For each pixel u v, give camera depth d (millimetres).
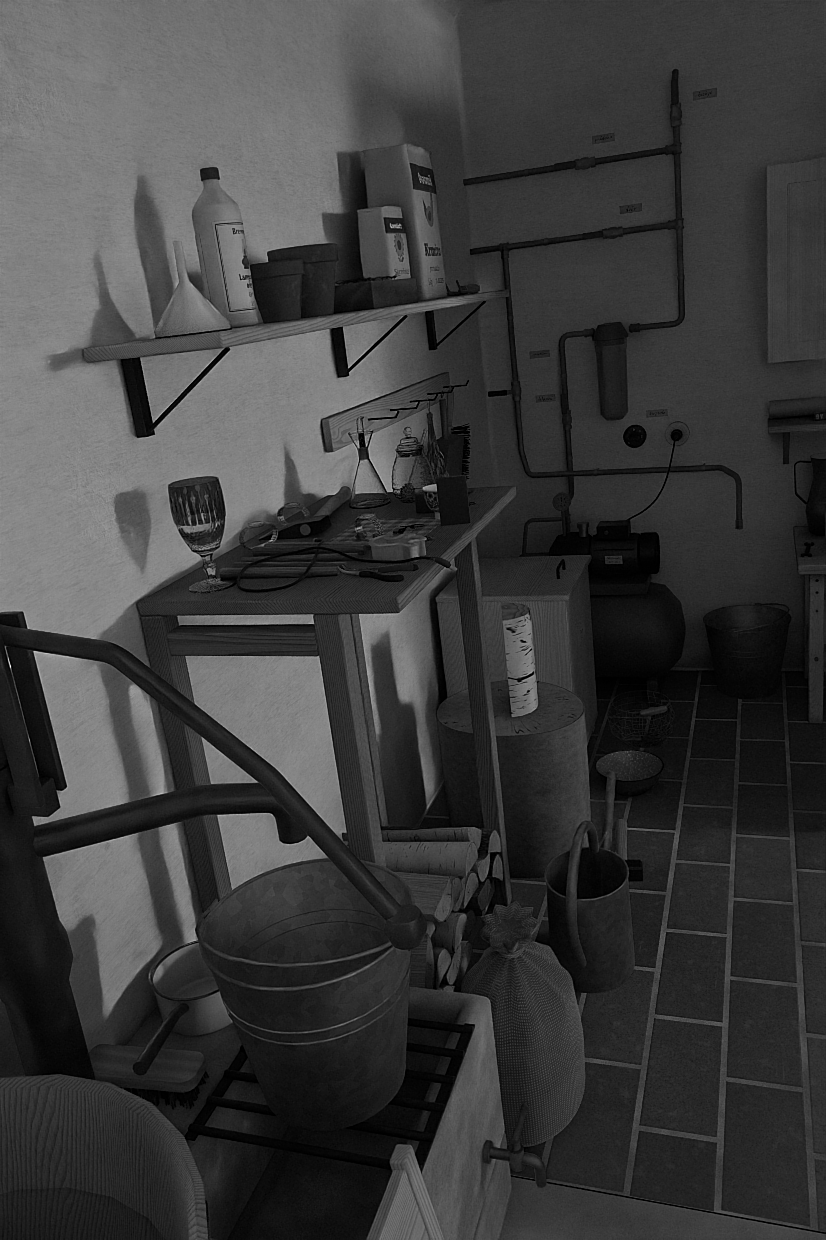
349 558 1737
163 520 1726
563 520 3575
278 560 1770
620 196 3391
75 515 1506
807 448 3472
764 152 3218
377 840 1678
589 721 3304
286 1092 1347
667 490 3667
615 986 2200
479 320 3663
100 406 1565
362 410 2528
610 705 3640
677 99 3178
